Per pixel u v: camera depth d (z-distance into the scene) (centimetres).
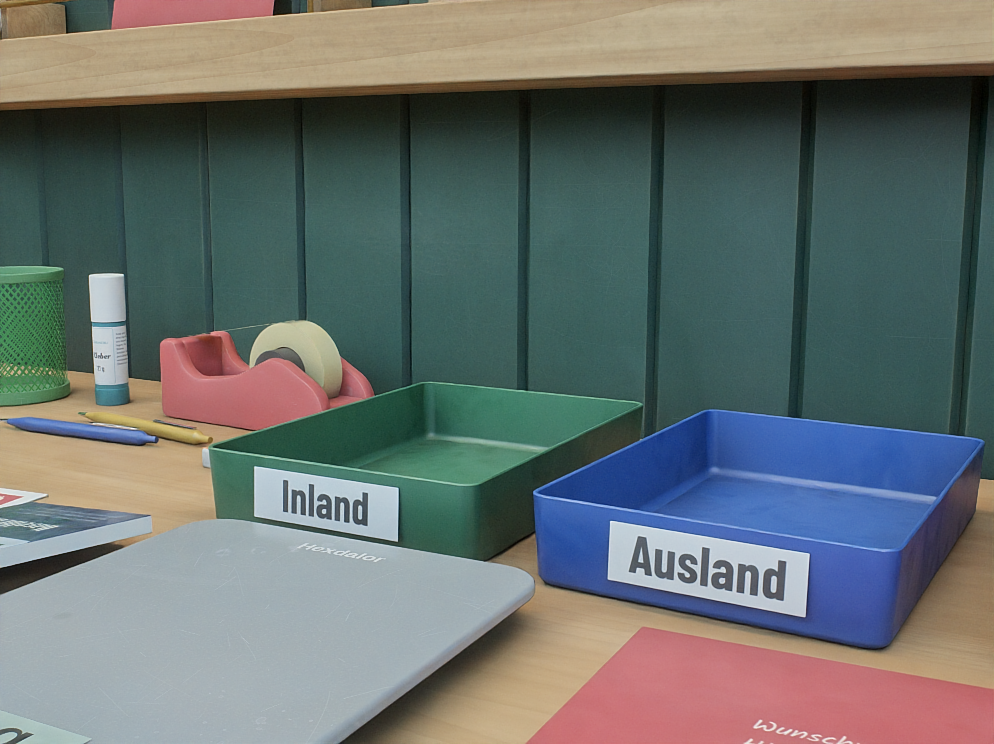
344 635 38.7
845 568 41.6
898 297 67.3
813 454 62.7
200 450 72.2
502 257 79.6
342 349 87.2
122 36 83.8
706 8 63.1
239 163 89.5
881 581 41.1
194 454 71.2
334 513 52.5
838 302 69.0
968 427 66.6
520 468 53.0
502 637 43.1
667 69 64.6
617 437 63.7
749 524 56.0
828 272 69.1
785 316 70.7
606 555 46.6
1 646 37.5
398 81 73.1
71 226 99.4
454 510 49.7
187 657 36.8
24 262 102.9
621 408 68.0
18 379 92.9
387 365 85.5
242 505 55.4
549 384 79.3
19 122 100.7
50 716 32.6
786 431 63.4
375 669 36.0
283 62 77.2
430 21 71.4
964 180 64.7
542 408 70.4
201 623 39.6
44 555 47.5
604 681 39.1
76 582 43.5
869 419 69.2
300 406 75.0
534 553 52.8
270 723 32.4
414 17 71.9
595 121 74.9
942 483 59.4
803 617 42.8
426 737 35.4
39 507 55.7
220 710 33.1
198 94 81.8
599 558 46.8
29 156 100.7
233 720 32.5
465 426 73.0
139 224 95.5
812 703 37.5
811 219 69.1
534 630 43.8
